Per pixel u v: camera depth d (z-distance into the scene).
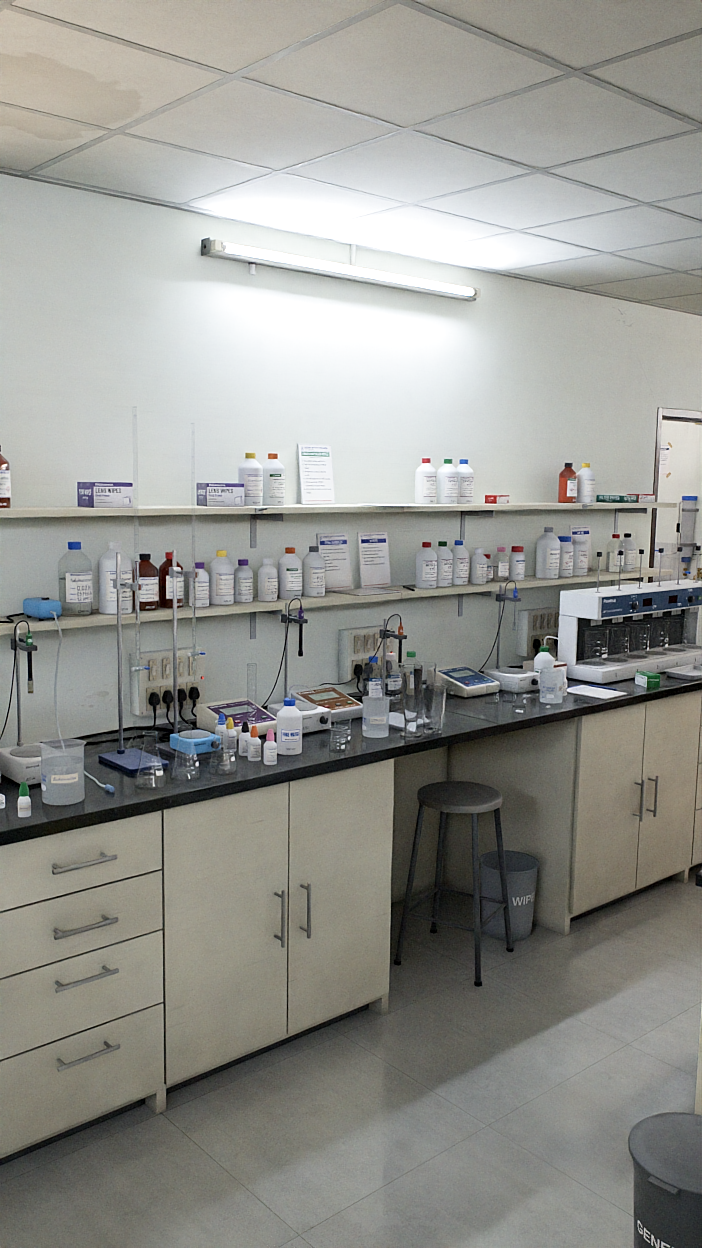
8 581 3.107
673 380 5.230
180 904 2.815
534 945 3.938
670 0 1.825
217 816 2.861
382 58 2.100
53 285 3.093
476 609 4.470
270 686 3.793
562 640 4.404
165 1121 2.836
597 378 4.830
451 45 2.031
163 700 3.416
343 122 2.485
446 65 2.131
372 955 3.319
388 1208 2.514
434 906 4.000
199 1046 2.911
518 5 1.854
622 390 4.965
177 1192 2.558
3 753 2.852
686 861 4.517
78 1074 2.669
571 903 4.012
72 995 2.632
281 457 3.708
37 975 2.562
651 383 5.111
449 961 3.798
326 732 3.421
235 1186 2.583
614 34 1.968
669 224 3.430
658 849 4.358
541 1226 2.462
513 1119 2.870
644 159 2.735
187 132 2.577
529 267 4.162
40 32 2.001
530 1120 2.867
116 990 2.714
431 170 2.865
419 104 2.357
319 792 3.094
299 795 3.045
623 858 4.194
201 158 2.790
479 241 3.722
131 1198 2.534
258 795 2.946
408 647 4.229
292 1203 2.526
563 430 4.713
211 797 2.818
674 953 3.891
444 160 2.772
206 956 2.892
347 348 3.846
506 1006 3.482
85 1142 2.742
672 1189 2.073
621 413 4.981
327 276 3.733
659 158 2.725
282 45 2.044
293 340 3.683
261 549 3.697
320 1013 3.200
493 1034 3.305
